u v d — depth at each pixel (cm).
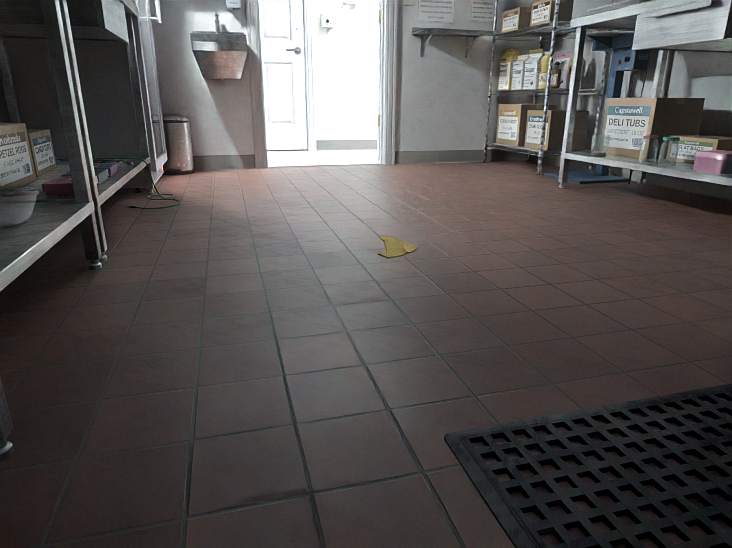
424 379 91.3
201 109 355.7
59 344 103.7
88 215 144.5
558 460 69.3
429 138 406.5
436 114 402.0
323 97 501.7
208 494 64.4
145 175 264.7
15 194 109.0
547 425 76.8
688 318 117.7
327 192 278.5
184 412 81.3
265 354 100.0
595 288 136.4
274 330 110.5
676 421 78.7
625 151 272.8
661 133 257.4
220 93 355.8
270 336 107.7
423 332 109.9
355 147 525.1
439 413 81.3
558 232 195.0
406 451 72.5
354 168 379.1
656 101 250.9
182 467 69.1
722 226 205.7
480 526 59.7
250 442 74.2
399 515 61.2
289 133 503.6
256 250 169.7
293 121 502.0
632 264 156.8
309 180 320.5
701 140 236.4
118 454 71.6
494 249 172.1
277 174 346.2
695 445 72.5
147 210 230.8
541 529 58.1
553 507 62.6
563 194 275.8
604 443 72.8
